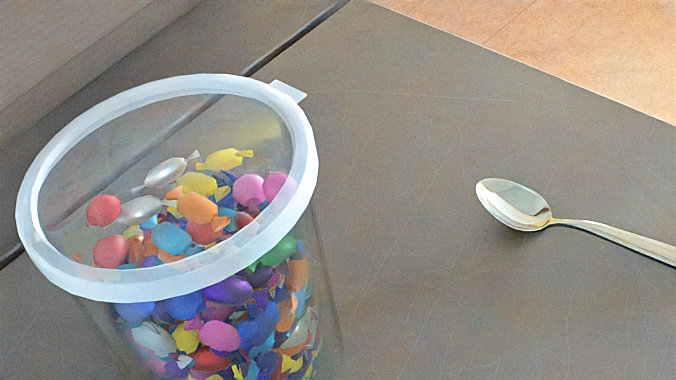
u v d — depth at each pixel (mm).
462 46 825
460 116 773
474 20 3071
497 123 765
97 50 838
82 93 837
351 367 640
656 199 703
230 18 881
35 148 800
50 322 685
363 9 869
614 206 703
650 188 710
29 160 791
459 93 790
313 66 827
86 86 842
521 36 3002
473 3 3124
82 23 808
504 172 732
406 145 759
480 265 681
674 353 624
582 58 2916
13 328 685
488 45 2990
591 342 635
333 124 781
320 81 815
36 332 681
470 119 770
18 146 803
